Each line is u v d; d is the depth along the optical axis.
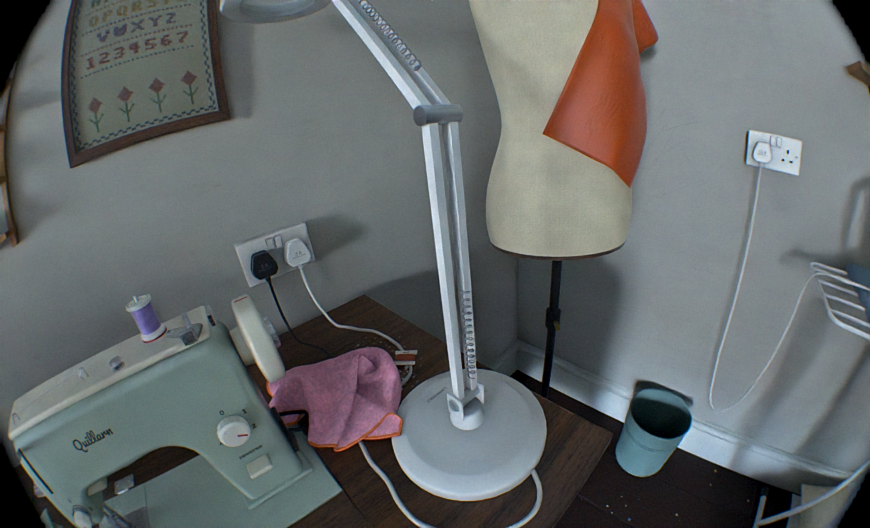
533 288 1.256
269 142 0.537
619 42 0.419
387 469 0.339
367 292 0.790
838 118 0.315
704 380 0.820
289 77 0.523
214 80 0.417
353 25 0.236
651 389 0.938
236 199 0.523
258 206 0.556
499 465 0.307
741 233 0.632
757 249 0.608
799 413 0.557
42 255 0.275
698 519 0.658
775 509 0.528
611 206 0.563
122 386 0.180
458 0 0.731
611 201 0.560
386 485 0.319
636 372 1.018
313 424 0.376
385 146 0.718
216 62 0.407
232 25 0.415
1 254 0.193
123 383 0.182
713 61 0.527
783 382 0.602
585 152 0.502
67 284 0.322
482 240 1.064
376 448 0.367
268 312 0.619
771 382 0.636
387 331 0.604
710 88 0.564
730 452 0.762
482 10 0.478
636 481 0.864
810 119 0.388
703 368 0.815
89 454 0.150
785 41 0.351
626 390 1.062
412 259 0.868
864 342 0.353
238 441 0.252
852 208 0.353
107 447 0.165
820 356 0.494
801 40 0.310
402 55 0.239
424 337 0.576
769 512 0.534
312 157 0.606
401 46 0.231
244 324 0.259
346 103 0.621
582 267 1.054
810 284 0.502
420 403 0.401
